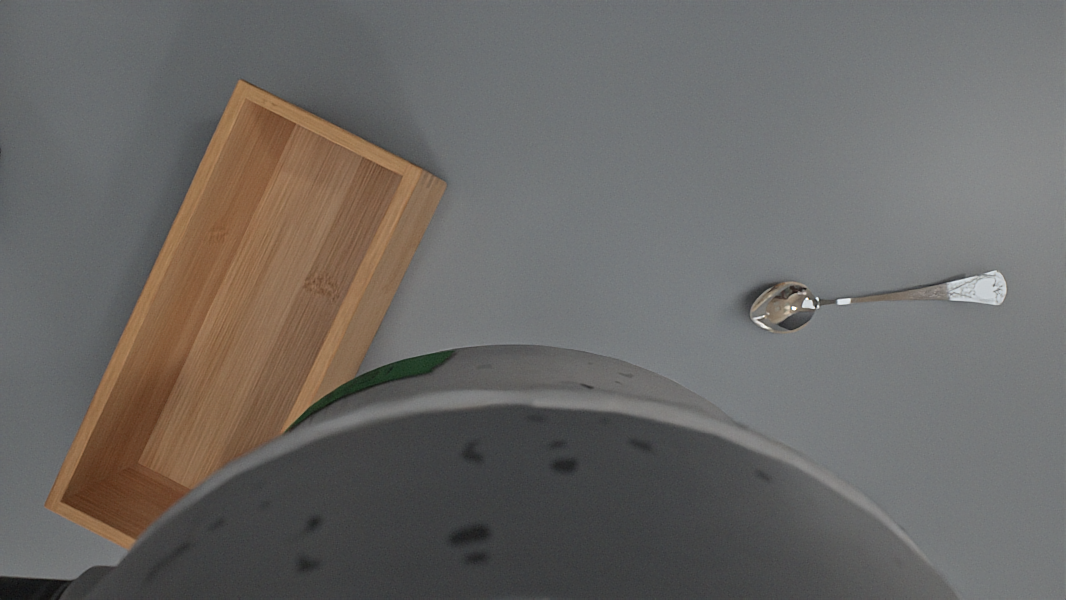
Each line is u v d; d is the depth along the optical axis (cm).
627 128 42.1
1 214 44.1
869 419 42.3
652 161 42.1
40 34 43.4
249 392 42.7
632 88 42.0
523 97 42.3
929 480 42.3
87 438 36.4
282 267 42.3
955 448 42.1
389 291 41.1
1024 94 41.0
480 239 42.8
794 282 41.4
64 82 43.5
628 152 42.2
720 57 41.7
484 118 42.4
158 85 43.2
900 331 41.9
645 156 42.1
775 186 41.9
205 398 42.9
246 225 42.0
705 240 42.2
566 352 9.6
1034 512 42.1
